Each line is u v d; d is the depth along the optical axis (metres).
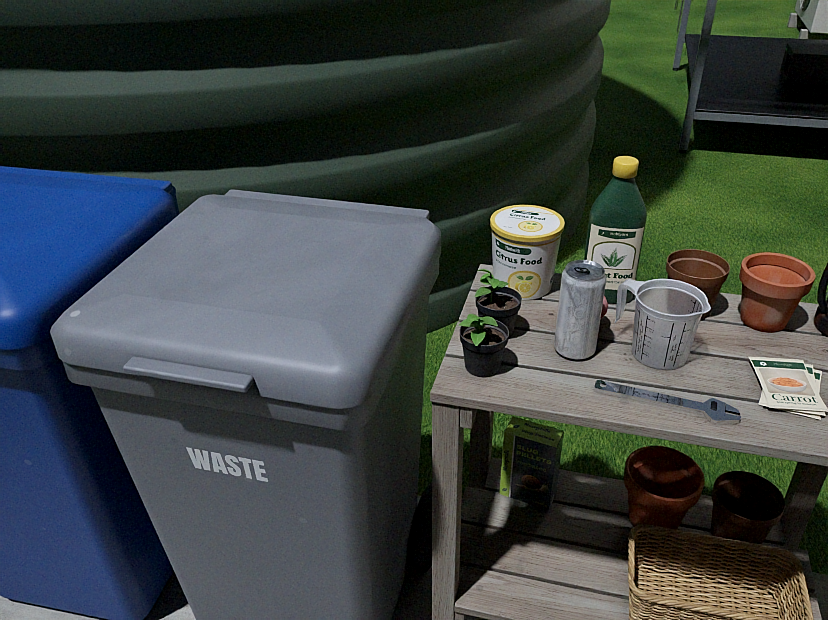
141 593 1.585
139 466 1.220
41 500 1.377
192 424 1.116
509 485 1.596
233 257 1.179
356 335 1.015
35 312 1.103
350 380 0.965
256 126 1.939
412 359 1.322
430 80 2.080
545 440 1.504
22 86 1.825
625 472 1.489
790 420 1.068
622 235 1.249
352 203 1.398
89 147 1.923
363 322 1.040
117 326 1.042
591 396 1.116
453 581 1.364
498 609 1.388
